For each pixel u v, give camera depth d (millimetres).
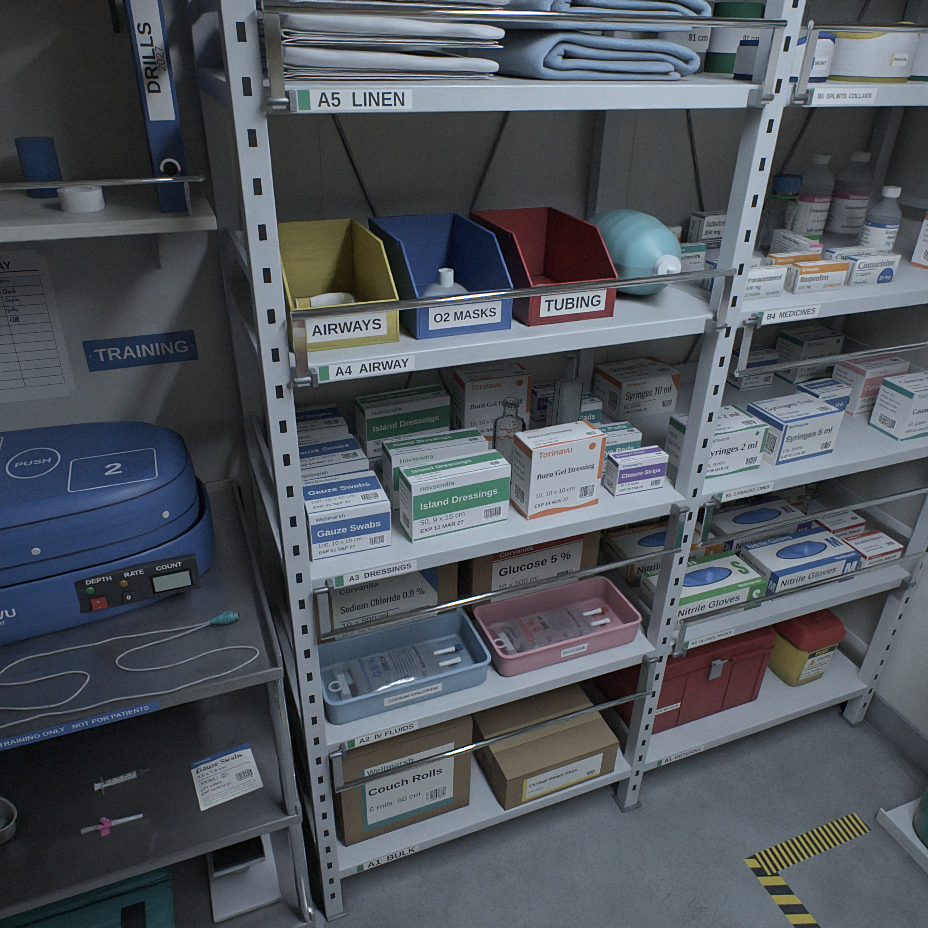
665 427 1589
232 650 1078
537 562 1583
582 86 927
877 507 1838
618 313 1170
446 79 946
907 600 1801
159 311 1297
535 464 1221
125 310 1276
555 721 1478
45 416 1309
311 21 854
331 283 1201
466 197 1403
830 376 1830
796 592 1581
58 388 1294
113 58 1108
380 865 1637
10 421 1291
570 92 924
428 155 1342
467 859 1653
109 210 994
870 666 1912
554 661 1471
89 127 1136
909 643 1851
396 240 1054
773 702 1880
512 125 1372
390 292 1032
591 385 1698
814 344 1758
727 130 1540
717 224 1518
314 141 1262
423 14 807
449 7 816
